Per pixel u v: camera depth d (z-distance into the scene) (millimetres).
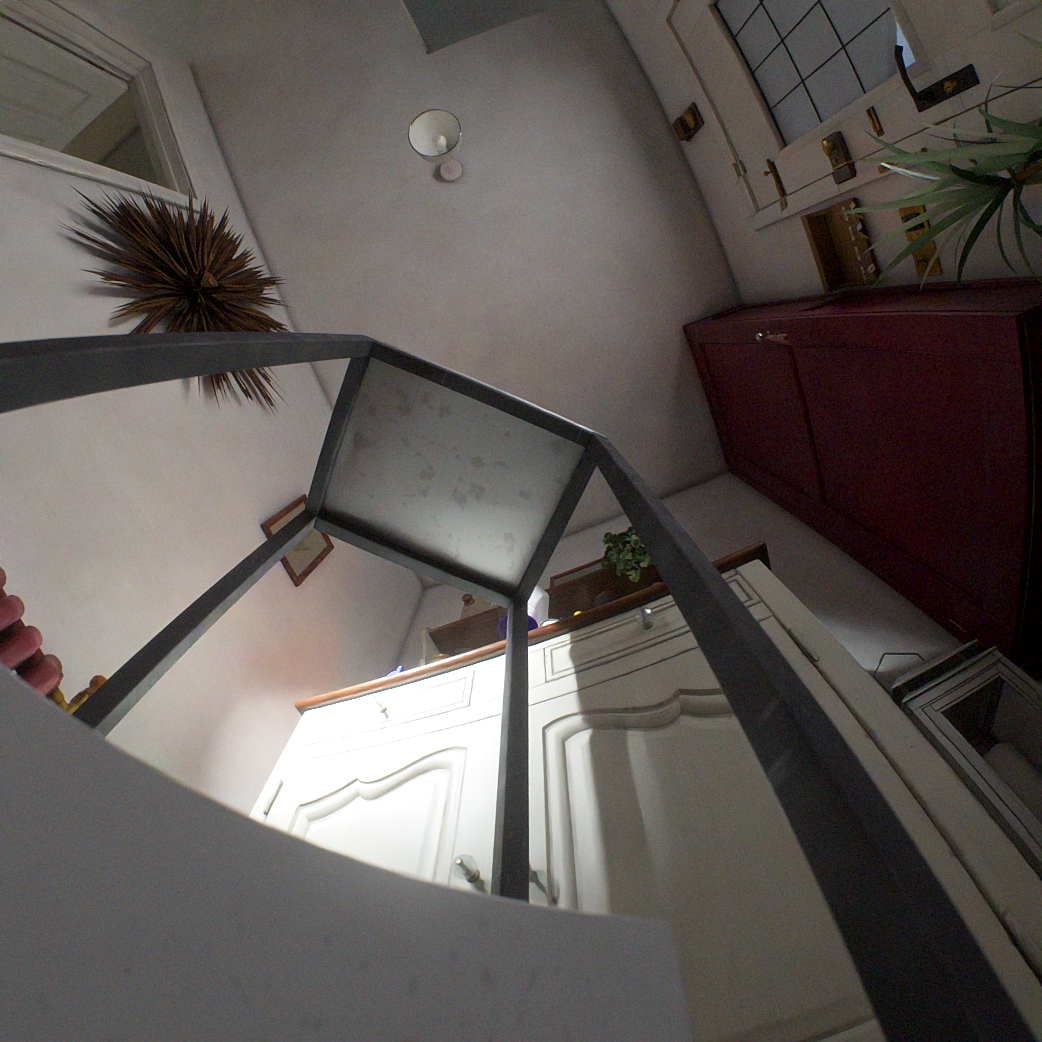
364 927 92
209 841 94
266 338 397
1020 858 203
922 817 291
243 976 68
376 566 2031
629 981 98
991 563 655
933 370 686
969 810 267
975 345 552
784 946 262
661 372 2084
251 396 1463
